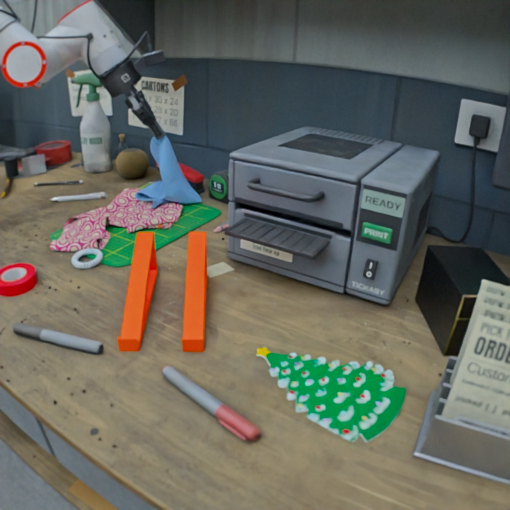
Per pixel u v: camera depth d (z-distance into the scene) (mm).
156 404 435
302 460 381
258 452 388
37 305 577
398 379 480
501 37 627
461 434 348
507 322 357
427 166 621
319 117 875
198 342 507
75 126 1288
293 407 441
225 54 921
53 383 447
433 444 368
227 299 617
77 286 627
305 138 724
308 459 382
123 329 523
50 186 1025
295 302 617
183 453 382
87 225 787
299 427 417
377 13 721
